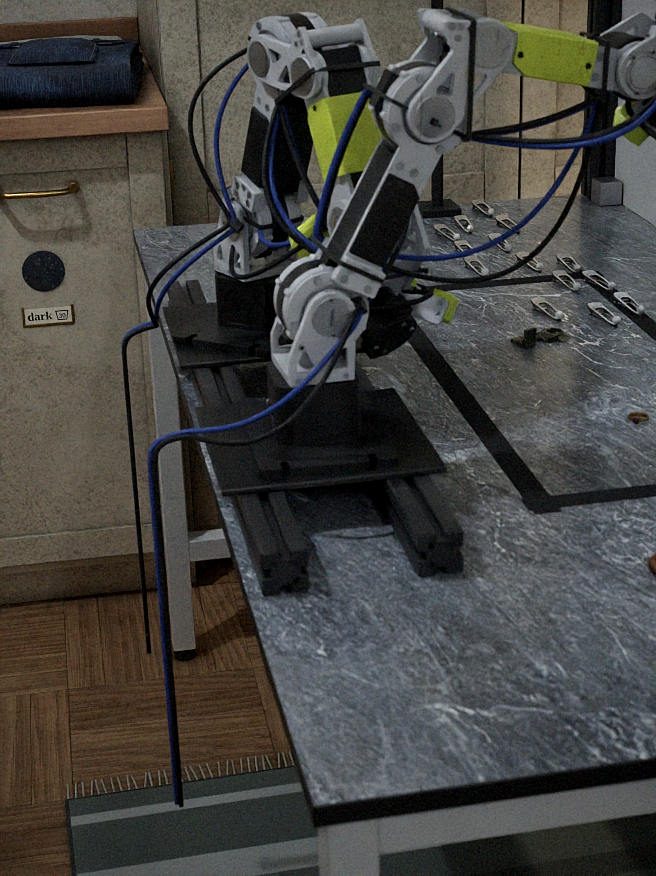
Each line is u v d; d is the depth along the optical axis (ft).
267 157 5.423
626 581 4.327
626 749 3.597
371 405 5.075
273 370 4.861
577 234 7.474
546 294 6.654
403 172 4.589
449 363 5.926
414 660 3.978
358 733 3.686
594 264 7.027
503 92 8.677
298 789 7.453
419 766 3.558
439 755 3.596
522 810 3.592
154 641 8.791
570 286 6.745
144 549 9.069
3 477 8.767
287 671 3.946
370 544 4.574
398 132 4.539
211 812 7.307
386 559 4.485
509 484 4.925
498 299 6.610
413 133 4.518
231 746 7.830
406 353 6.039
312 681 3.900
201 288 6.861
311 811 3.474
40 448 8.740
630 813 3.657
